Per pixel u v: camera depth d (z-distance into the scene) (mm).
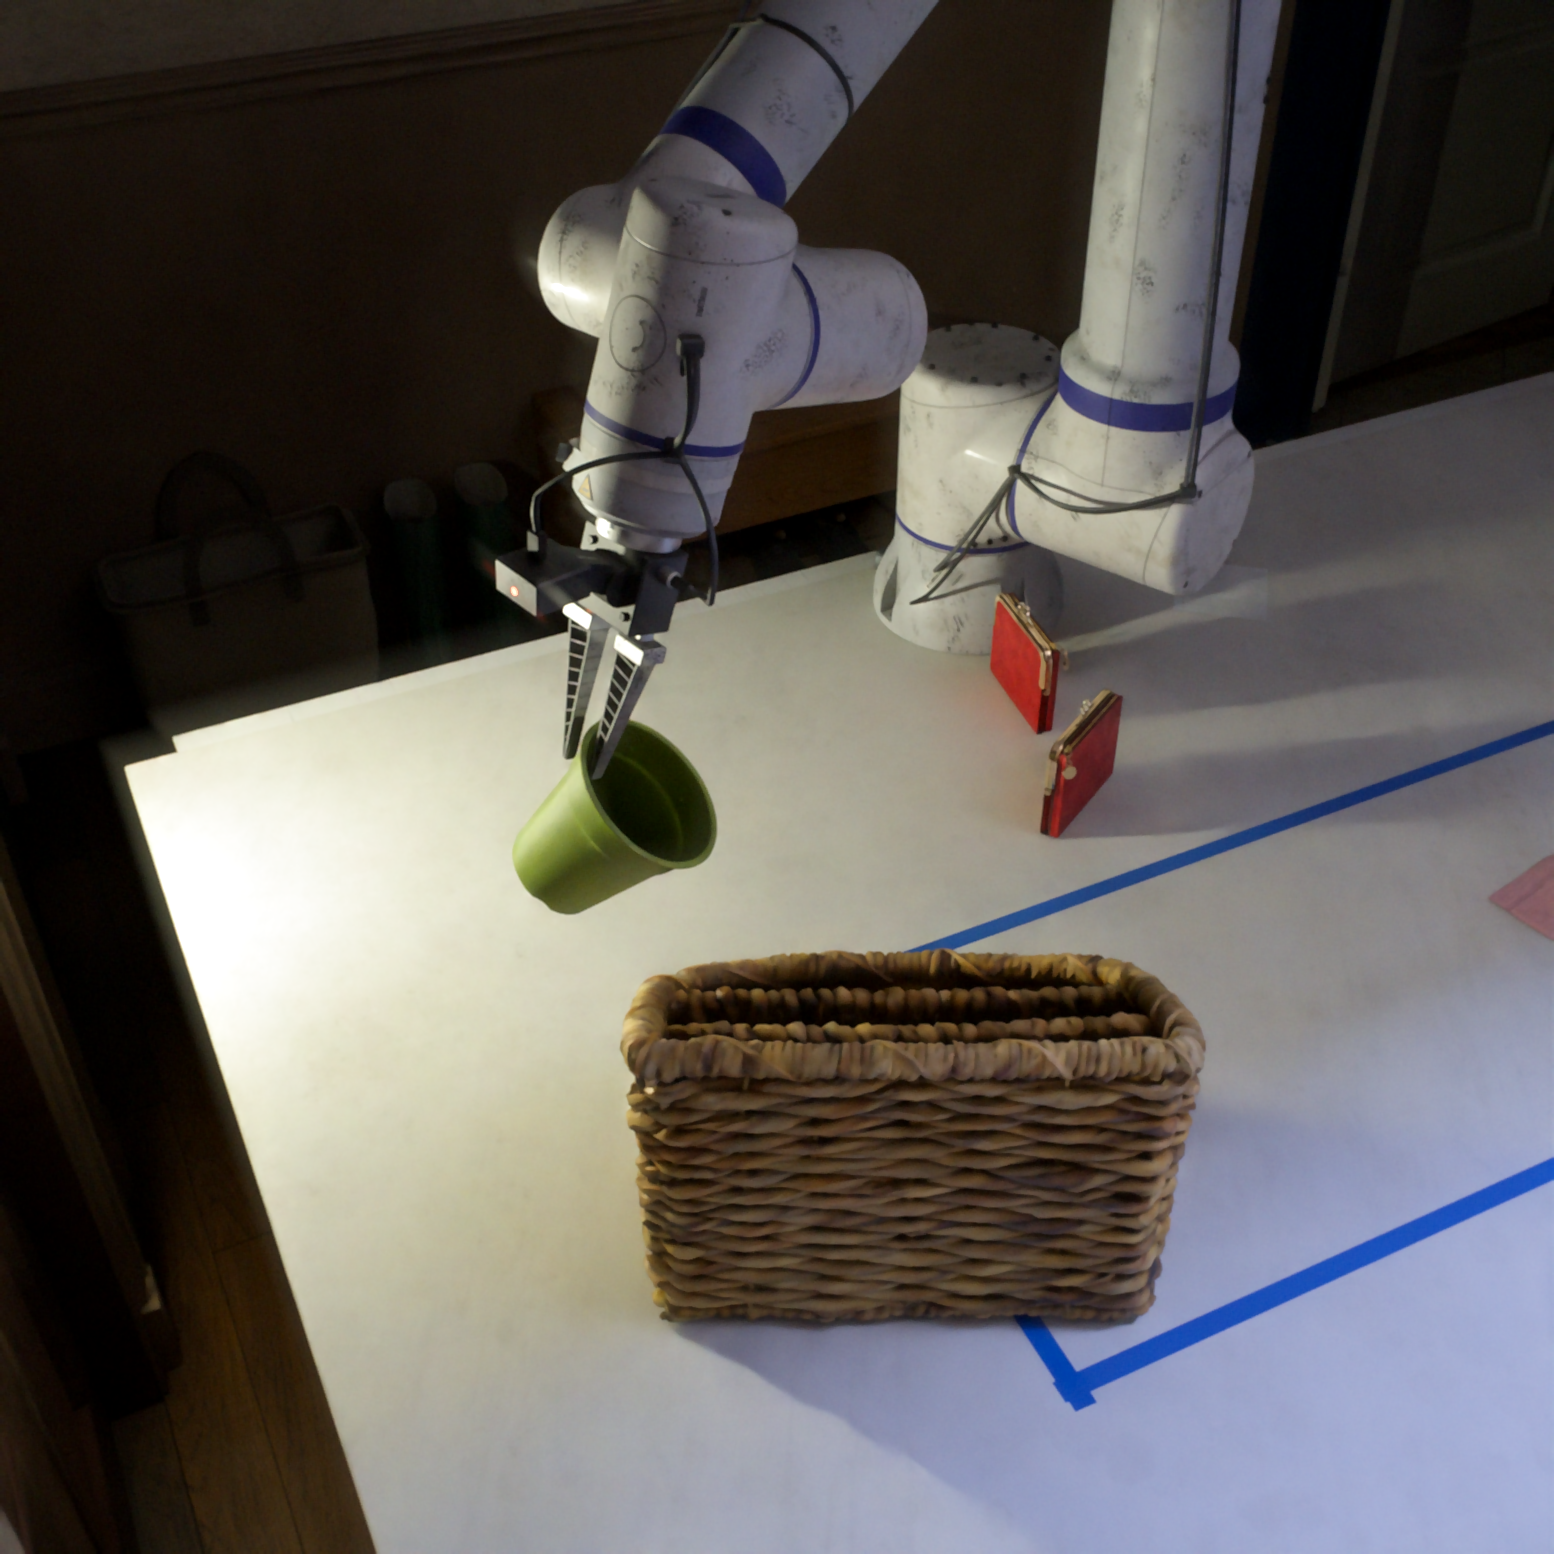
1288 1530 1081
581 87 2802
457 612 3226
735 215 1000
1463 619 1861
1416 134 3745
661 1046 1043
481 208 2839
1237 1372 1166
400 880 1551
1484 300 4202
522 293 2952
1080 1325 1195
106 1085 2414
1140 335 1523
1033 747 1694
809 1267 1159
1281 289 3598
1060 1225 1129
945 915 1511
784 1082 1045
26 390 2677
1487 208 4025
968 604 1789
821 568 1953
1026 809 1621
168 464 2841
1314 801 1628
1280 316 3639
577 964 1468
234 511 2711
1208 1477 1109
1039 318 3473
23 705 2943
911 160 3146
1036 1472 1112
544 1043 1399
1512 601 1888
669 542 1112
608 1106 1348
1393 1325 1194
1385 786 1644
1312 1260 1235
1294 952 1474
